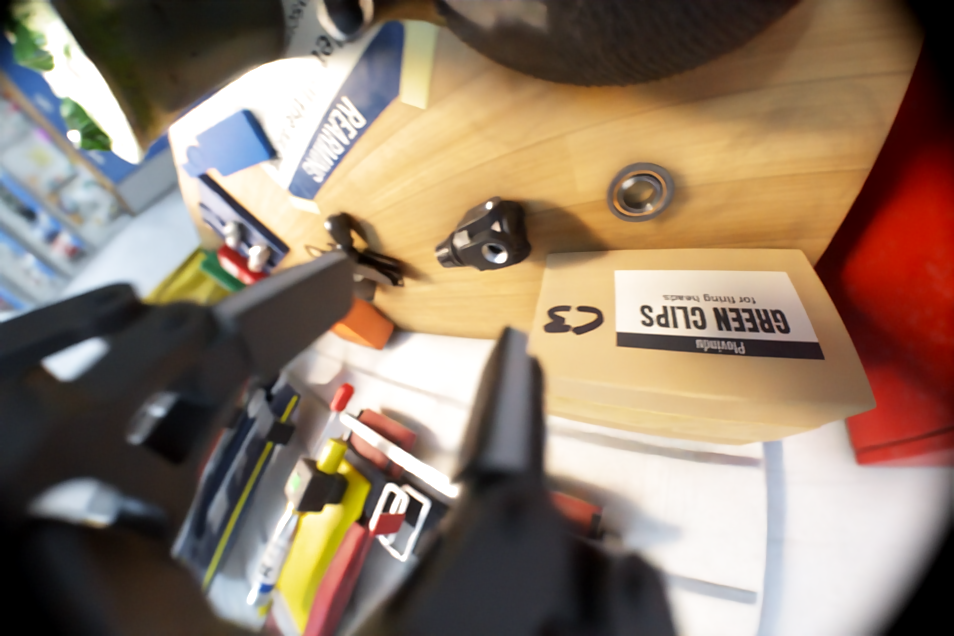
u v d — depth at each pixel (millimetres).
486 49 54
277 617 145
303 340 54
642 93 68
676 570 95
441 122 111
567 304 129
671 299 101
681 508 119
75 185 688
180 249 1385
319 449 363
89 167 583
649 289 110
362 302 380
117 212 918
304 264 52
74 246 683
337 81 102
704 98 58
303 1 66
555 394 131
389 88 101
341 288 63
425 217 177
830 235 60
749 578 65
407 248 220
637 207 105
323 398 455
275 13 68
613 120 82
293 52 90
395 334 462
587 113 84
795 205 63
